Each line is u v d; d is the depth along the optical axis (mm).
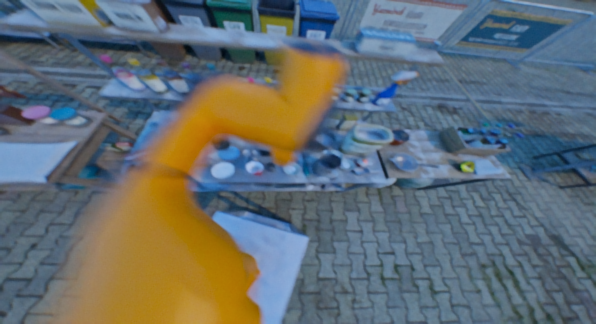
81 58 2362
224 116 170
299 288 1260
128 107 1994
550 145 2451
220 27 2145
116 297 79
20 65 730
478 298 1347
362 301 1258
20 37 2464
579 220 1832
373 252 1443
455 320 1257
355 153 999
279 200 1596
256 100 164
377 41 552
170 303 80
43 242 1242
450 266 1450
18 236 1246
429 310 1272
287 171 927
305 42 176
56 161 863
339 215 1581
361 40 559
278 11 1984
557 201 1932
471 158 1163
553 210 1863
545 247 1630
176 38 520
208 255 105
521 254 1571
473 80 3230
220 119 173
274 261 703
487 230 1659
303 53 160
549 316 1330
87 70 2249
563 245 1661
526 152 2318
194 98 164
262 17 2062
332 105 192
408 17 2855
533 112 2869
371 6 2693
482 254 1532
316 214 1565
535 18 2884
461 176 1072
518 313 1320
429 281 1373
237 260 119
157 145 143
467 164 1067
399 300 1285
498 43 3317
